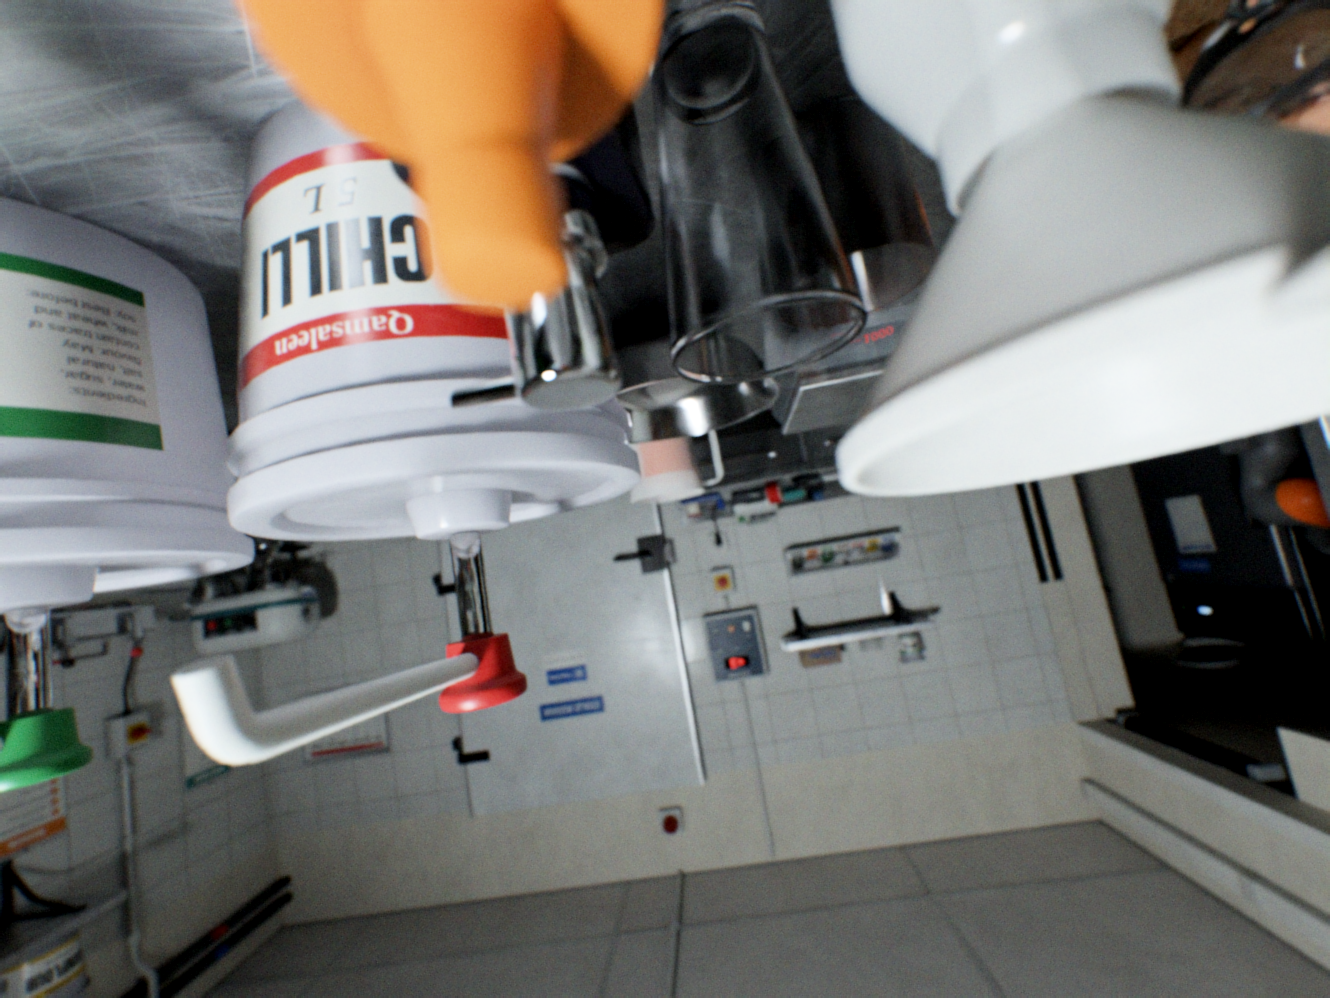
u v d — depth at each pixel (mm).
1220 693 2522
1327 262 54
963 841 2319
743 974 1795
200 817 2279
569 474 307
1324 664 2655
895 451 153
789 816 2422
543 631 2519
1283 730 1565
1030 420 159
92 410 288
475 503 301
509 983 1939
